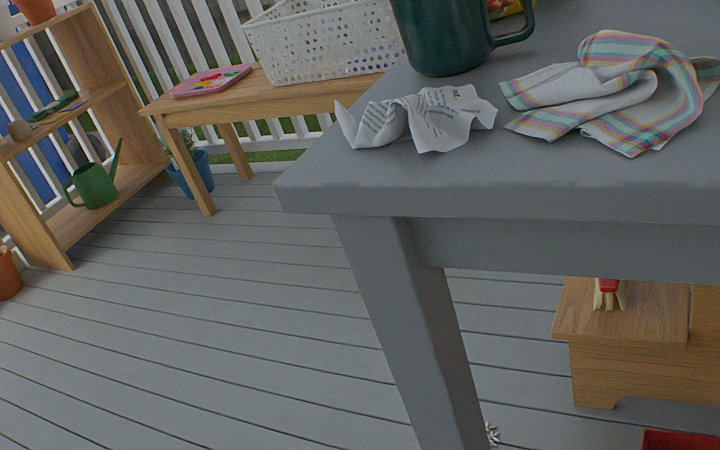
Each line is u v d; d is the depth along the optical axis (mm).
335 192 431
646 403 984
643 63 367
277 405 1258
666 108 370
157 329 1636
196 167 2221
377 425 1134
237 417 1261
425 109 442
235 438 1210
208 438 1231
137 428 1317
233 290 1688
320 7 1723
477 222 447
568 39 539
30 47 2300
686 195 307
